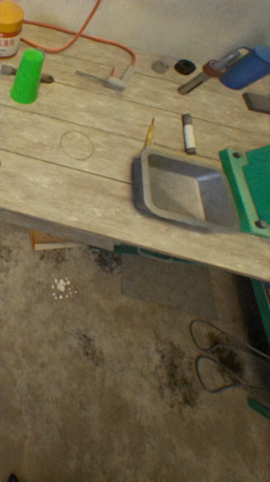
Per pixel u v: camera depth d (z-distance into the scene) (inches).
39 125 16.68
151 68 21.41
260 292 36.75
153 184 15.11
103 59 21.31
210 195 14.33
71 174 14.96
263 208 13.74
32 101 17.53
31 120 16.83
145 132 17.43
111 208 14.09
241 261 13.32
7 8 17.15
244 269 13.11
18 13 16.98
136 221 13.84
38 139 16.05
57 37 22.24
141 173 13.67
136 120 17.94
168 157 14.31
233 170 15.62
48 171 14.89
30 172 14.71
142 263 42.95
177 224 14.03
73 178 14.83
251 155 15.83
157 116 18.40
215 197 13.99
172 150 16.84
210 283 42.48
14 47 18.88
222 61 16.42
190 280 42.36
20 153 15.35
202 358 36.52
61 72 19.79
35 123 16.73
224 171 16.22
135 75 20.65
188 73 21.10
